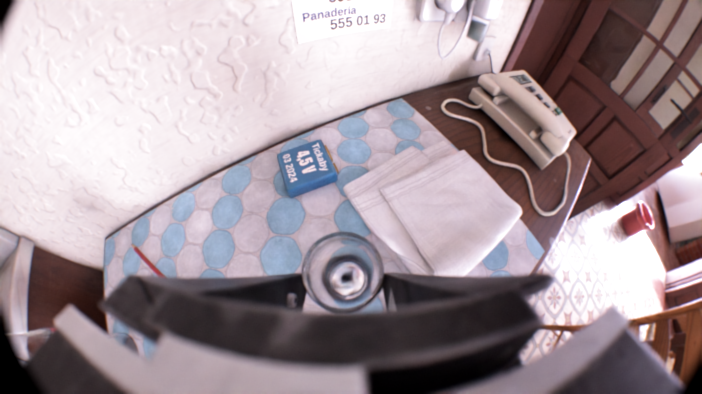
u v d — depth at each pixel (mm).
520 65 979
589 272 796
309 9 164
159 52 111
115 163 139
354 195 225
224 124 212
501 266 186
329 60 228
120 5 59
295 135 288
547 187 248
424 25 250
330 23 188
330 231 210
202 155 221
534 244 198
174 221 202
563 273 827
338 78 257
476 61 388
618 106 509
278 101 235
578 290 747
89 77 73
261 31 159
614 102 523
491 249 188
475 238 192
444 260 179
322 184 232
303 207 224
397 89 336
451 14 215
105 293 125
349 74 261
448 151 273
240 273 178
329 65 234
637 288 612
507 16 306
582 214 1047
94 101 88
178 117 167
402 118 312
